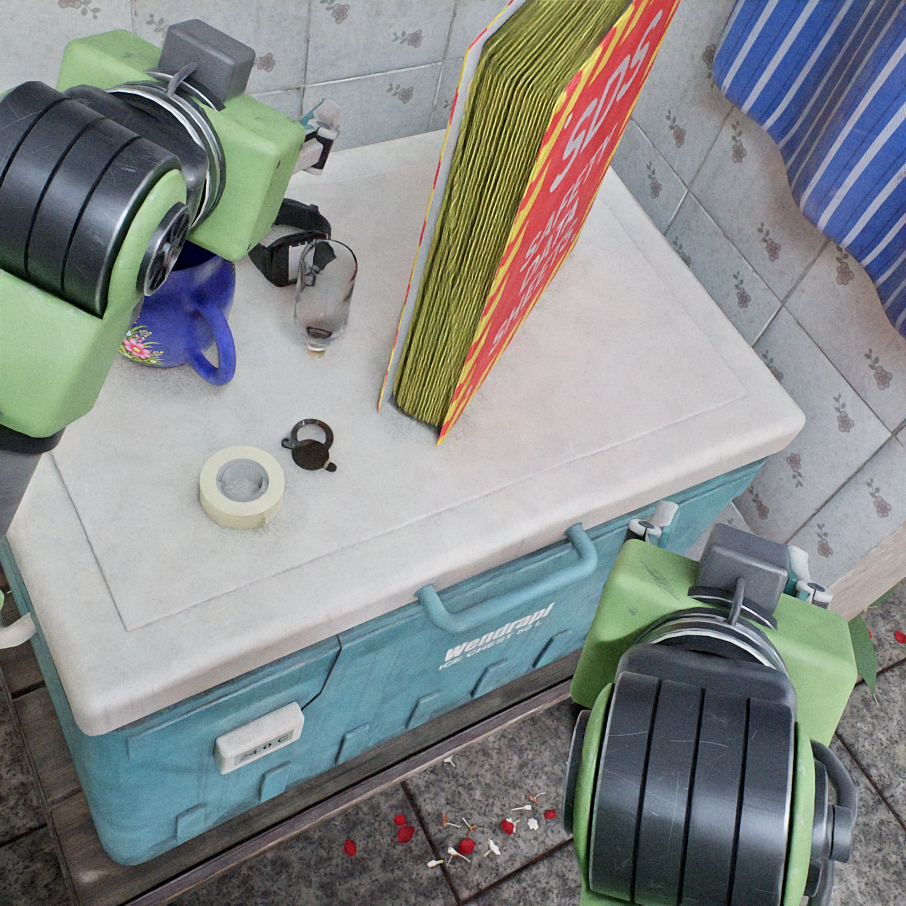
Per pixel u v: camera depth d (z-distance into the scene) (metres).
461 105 0.570
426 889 1.308
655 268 0.937
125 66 0.473
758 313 1.028
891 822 1.485
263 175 0.483
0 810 1.264
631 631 0.426
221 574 0.693
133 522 0.700
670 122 1.055
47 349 0.398
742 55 0.903
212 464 0.713
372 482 0.754
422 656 0.886
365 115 1.093
